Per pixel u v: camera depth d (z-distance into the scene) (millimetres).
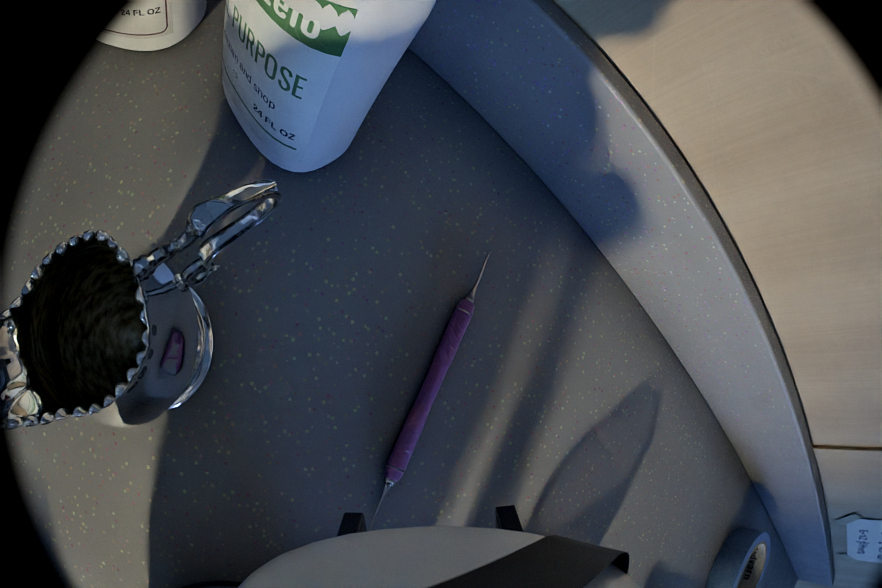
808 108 130
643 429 299
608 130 201
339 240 202
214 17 163
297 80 118
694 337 290
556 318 263
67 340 100
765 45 122
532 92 208
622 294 294
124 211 147
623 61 180
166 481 152
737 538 362
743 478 388
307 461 188
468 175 239
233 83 146
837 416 262
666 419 313
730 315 248
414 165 223
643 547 298
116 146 142
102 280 112
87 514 126
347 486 196
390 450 208
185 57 157
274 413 182
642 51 168
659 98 186
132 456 145
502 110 231
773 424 299
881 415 219
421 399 210
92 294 110
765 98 144
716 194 211
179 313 107
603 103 189
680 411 324
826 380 248
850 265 172
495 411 238
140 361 80
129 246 98
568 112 206
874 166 121
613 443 282
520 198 256
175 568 147
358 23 93
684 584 331
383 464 206
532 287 255
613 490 281
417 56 227
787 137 151
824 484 340
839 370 231
